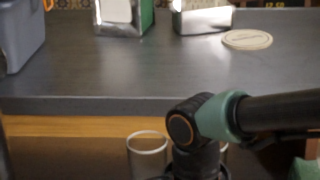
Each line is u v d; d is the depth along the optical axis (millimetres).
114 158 973
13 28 850
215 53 940
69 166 955
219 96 458
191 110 476
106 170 939
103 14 1030
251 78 840
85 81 852
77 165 957
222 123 444
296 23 1070
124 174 926
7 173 794
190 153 492
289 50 940
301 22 1074
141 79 851
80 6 4401
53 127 1046
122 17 1020
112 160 967
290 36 1004
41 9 982
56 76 875
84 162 965
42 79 866
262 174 911
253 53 934
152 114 805
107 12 1025
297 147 943
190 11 1008
